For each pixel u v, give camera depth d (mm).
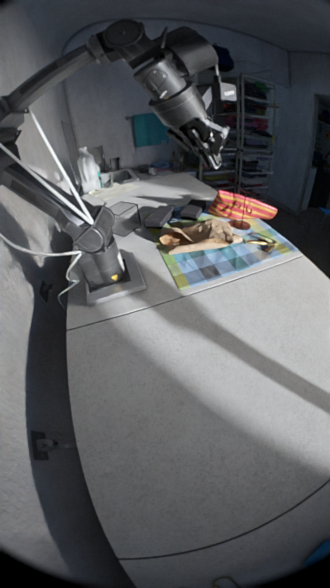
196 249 473
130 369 285
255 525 85
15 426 191
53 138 820
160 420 225
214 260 456
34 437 217
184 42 117
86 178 911
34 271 478
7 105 143
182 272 435
